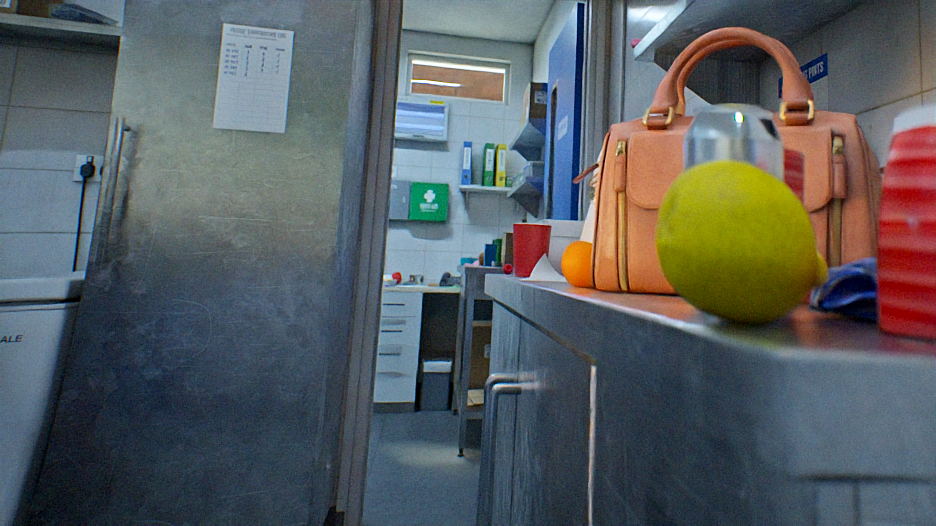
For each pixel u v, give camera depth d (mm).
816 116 719
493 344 1593
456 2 5382
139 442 2158
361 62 2685
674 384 376
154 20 2315
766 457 273
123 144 2248
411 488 3480
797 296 376
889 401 271
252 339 2253
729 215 361
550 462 819
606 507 577
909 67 1221
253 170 2318
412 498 3338
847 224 672
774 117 734
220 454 2196
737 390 301
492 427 1080
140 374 2179
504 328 1392
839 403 266
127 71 2278
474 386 4775
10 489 2118
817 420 263
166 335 2205
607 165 776
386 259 5790
